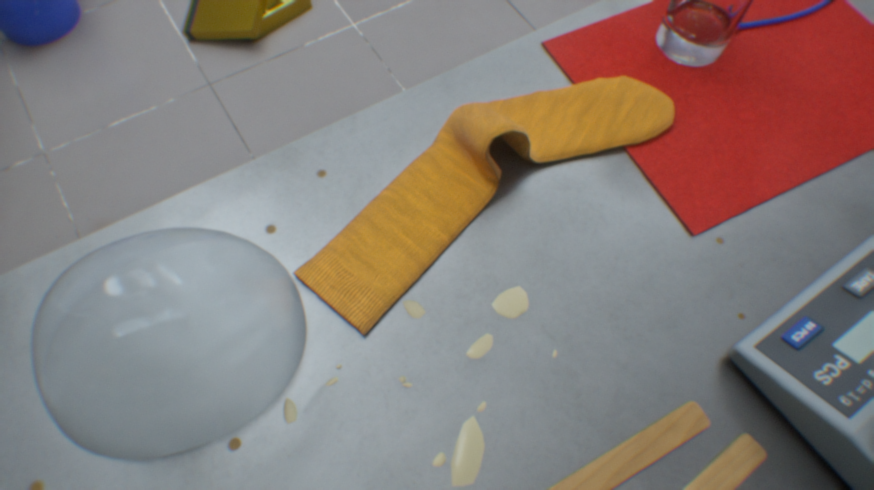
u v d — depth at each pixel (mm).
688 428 368
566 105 473
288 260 416
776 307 408
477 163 436
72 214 1401
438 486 352
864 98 491
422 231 419
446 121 459
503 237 428
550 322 400
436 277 413
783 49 514
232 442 361
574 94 477
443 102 483
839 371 350
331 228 428
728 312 406
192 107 1551
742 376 386
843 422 332
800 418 354
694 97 487
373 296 396
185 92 1573
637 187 450
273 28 1675
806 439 359
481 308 403
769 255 426
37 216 1397
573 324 399
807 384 348
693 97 487
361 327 387
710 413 375
